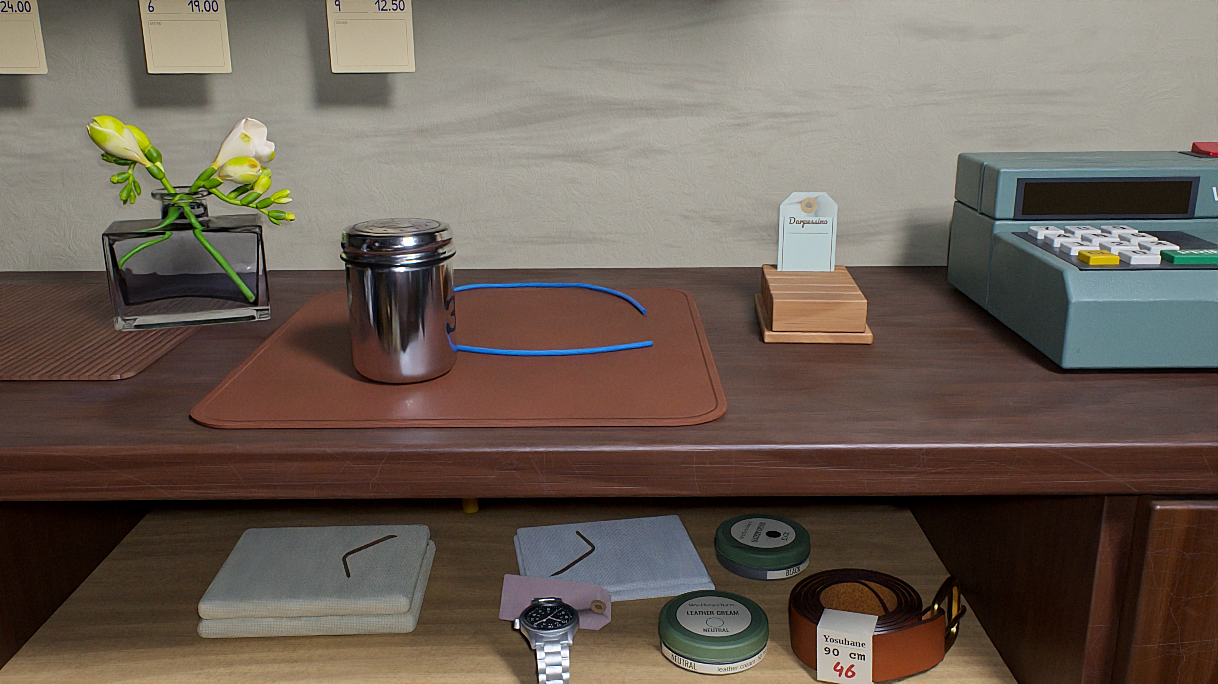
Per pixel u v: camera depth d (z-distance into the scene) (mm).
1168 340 614
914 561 827
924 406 575
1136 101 870
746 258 907
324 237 903
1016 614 678
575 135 878
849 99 869
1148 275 614
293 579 747
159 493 533
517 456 528
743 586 792
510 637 728
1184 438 529
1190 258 622
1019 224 727
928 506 862
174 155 883
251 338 709
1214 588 546
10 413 575
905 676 682
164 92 869
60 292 820
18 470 530
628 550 822
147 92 869
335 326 726
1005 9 849
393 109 872
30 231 902
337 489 533
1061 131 877
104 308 773
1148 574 545
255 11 851
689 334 702
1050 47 858
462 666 696
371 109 872
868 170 886
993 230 729
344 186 890
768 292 715
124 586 799
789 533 824
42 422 562
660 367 635
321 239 903
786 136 878
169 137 879
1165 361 618
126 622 751
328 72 864
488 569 819
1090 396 589
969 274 776
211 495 534
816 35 855
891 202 893
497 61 861
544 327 720
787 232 751
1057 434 535
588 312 757
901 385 608
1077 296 609
